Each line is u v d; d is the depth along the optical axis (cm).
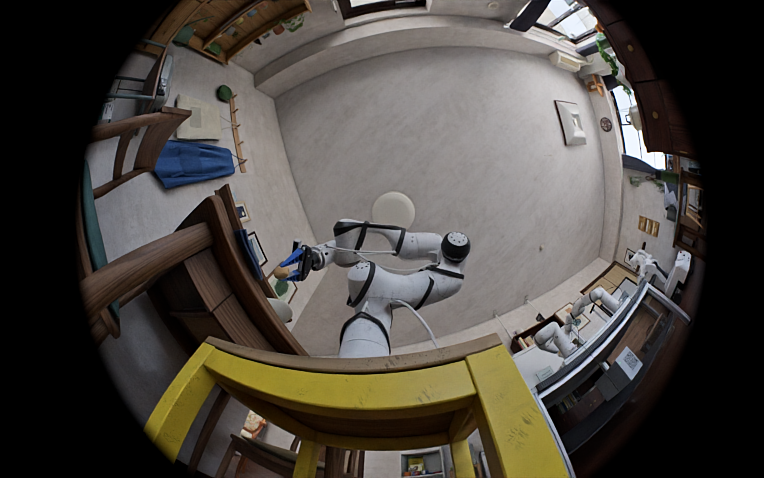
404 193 198.5
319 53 113.1
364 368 12.5
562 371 43.9
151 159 19.2
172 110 13.7
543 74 137.0
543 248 217.1
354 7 80.1
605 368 55.6
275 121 161.6
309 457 15.5
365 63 149.8
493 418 6.1
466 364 11.3
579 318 160.3
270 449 19.5
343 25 95.7
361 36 106.8
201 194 66.9
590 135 158.8
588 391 56.0
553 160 180.8
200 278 18.5
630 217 134.0
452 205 202.7
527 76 143.3
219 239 22.2
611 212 179.9
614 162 140.5
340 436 22.7
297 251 51.1
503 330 228.4
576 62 88.3
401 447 19.8
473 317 256.3
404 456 88.2
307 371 12.7
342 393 10.3
